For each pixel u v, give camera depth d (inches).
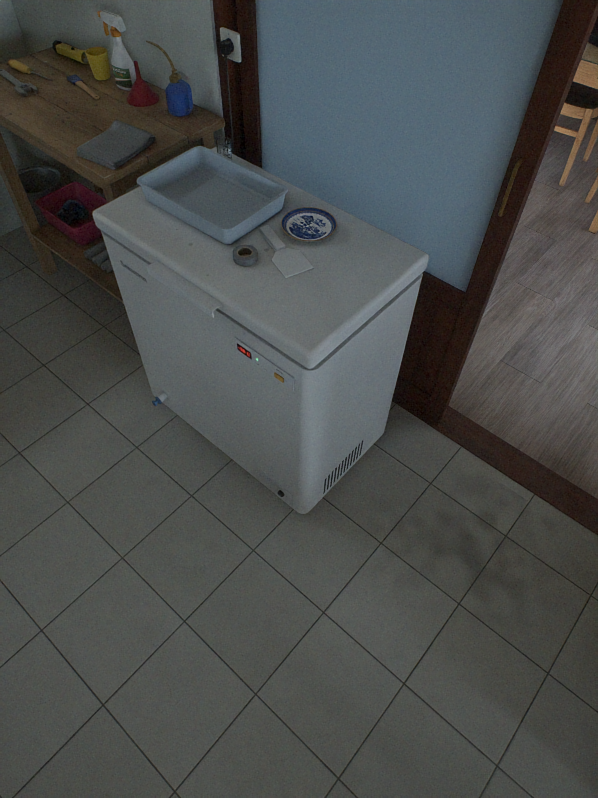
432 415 83.87
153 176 60.86
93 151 65.55
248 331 52.99
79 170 70.40
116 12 75.02
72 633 65.49
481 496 77.33
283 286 53.13
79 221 98.09
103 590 68.59
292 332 49.47
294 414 56.82
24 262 105.77
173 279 54.59
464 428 84.06
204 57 69.13
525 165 51.75
